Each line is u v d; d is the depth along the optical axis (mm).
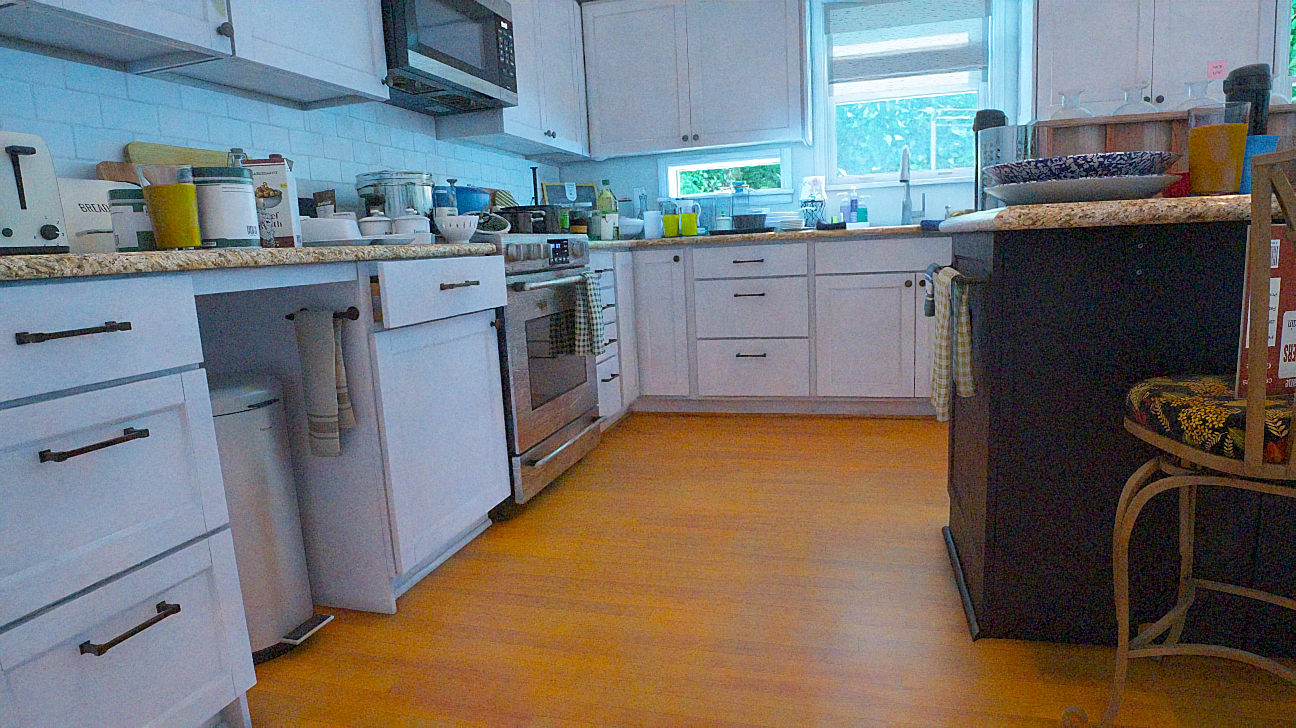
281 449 1643
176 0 1515
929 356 3322
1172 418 1067
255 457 1568
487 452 2217
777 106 3605
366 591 1820
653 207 4189
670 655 1568
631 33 3739
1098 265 1380
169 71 1833
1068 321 1412
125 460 1104
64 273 994
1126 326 1384
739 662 1527
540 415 2489
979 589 1584
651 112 3782
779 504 2437
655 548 2134
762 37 3567
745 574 1935
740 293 3507
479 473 2169
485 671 1540
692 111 3717
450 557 2142
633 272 3637
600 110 3854
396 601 1878
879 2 3632
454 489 2034
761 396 3587
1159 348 1375
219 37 1618
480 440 2176
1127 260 1360
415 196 2363
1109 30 3156
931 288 1893
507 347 2278
